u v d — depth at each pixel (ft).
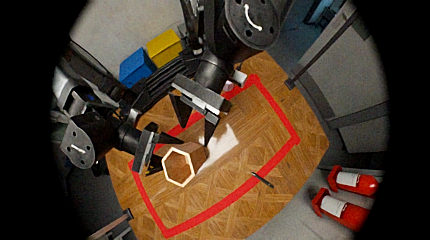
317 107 3.869
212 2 0.188
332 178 1.236
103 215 2.379
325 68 2.654
